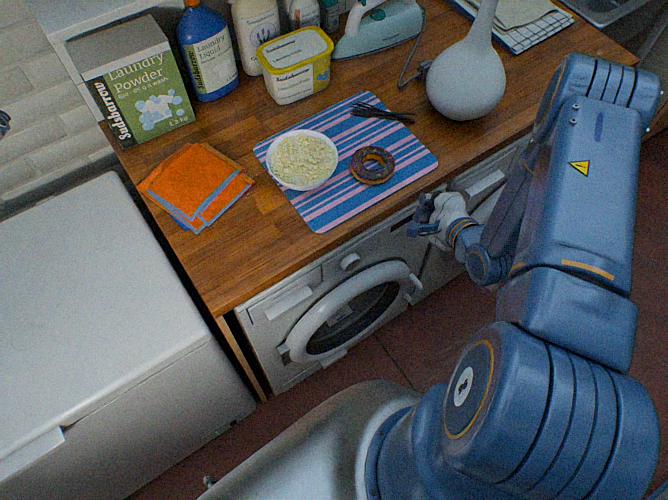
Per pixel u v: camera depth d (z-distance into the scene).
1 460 0.969
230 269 1.074
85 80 1.039
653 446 0.322
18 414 0.990
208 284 1.057
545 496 0.332
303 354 1.462
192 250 1.096
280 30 1.387
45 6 0.855
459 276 2.070
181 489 1.694
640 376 1.872
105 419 1.111
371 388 0.562
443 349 1.922
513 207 0.677
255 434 1.776
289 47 1.235
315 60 1.223
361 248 1.233
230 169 1.172
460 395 0.371
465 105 1.168
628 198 0.422
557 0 1.556
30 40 1.045
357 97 1.309
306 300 1.207
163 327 1.075
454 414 0.369
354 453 0.492
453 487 0.379
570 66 0.497
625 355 0.357
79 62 1.038
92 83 1.054
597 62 0.502
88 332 1.070
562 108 0.488
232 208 1.149
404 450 0.425
